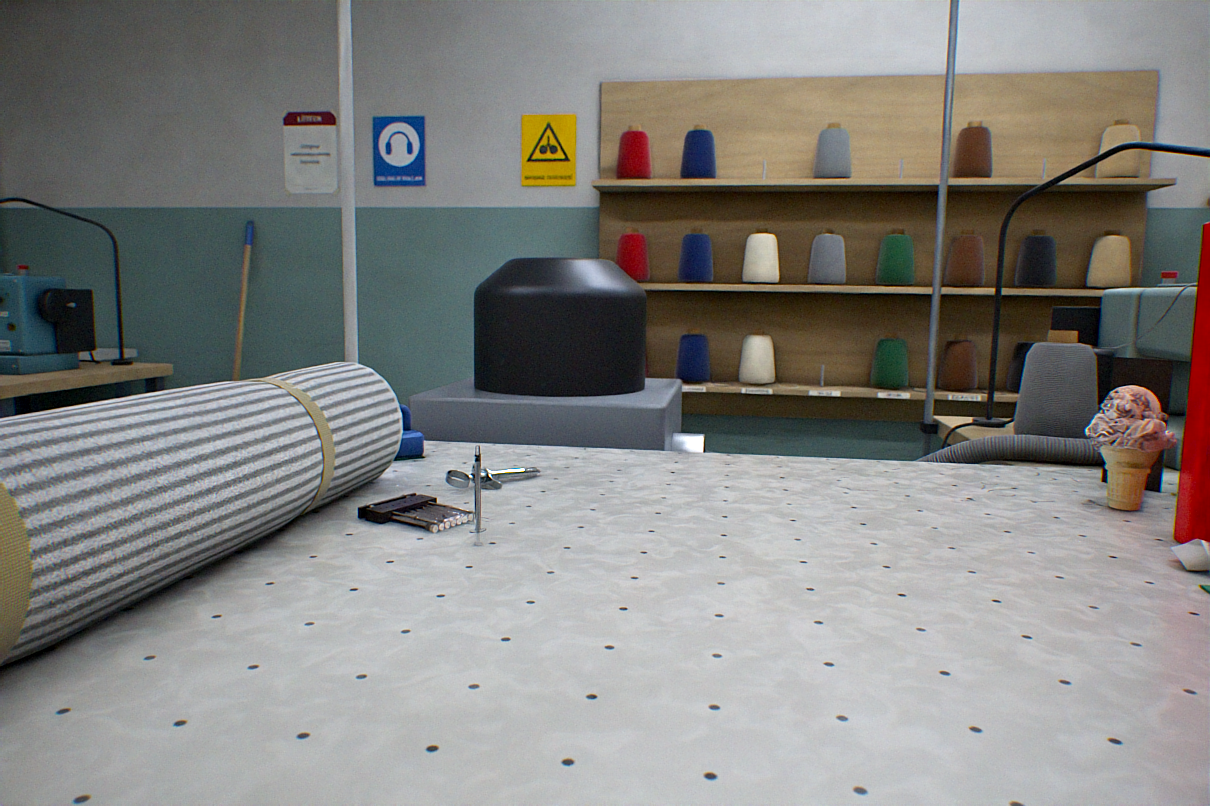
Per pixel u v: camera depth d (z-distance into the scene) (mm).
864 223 2897
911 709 514
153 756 450
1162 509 1018
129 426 643
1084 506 1027
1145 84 2715
